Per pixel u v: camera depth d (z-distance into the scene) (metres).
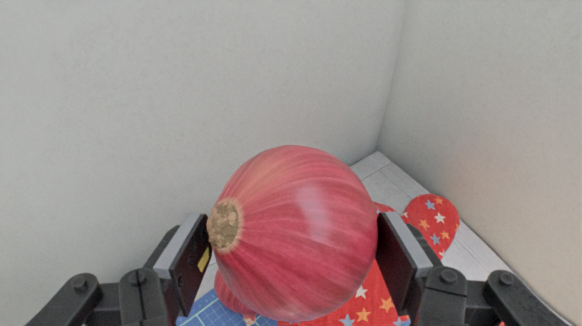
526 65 0.219
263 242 0.084
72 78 0.177
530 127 0.244
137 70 0.209
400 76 0.401
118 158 0.247
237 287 0.092
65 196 0.231
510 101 0.258
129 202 0.285
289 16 0.256
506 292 0.053
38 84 0.160
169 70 0.225
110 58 0.189
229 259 0.089
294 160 0.096
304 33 0.279
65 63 0.167
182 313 0.080
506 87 0.256
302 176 0.090
